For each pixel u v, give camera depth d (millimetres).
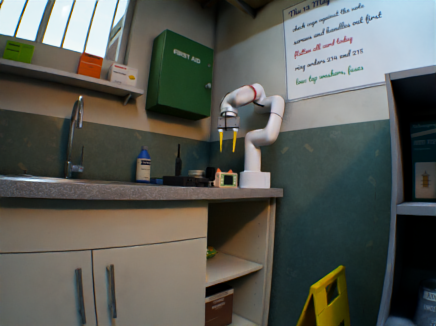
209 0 1593
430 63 735
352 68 986
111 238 662
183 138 1528
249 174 1164
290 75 1233
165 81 1272
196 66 1420
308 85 1153
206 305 1069
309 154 1133
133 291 693
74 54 1068
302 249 1110
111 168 1209
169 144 1457
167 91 1281
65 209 578
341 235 980
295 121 1202
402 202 642
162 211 785
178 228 824
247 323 1174
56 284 539
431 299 505
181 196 791
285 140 1238
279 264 1193
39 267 514
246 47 1490
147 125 1360
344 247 962
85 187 585
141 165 1195
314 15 1133
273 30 1337
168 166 1447
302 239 1117
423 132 648
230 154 1520
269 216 1209
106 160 1192
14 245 477
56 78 962
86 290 594
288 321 1106
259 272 1197
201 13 1653
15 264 472
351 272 922
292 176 1192
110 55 3890
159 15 1412
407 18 790
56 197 532
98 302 613
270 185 1285
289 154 1215
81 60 1017
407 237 776
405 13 794
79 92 1095
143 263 726
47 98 986
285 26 1269
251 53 1455
